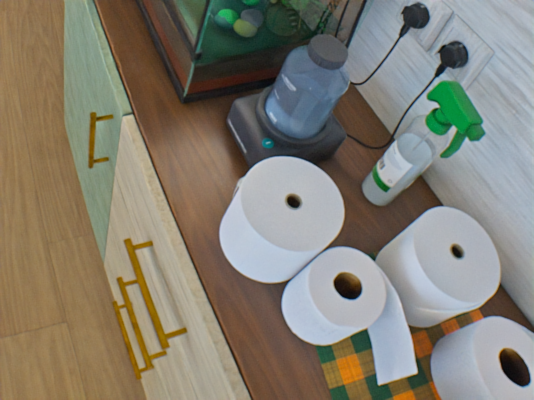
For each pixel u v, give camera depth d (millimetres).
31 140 1428
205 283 471
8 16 1858
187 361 502
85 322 1020
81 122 1016
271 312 455
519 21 501
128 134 621
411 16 626
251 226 440
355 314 393
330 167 638
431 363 423
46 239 1179
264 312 454
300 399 382
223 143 638
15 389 860
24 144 1410
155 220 548
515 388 354
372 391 395
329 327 390
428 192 627
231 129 646
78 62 954
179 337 520
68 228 1222
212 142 636
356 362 417
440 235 461
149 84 698
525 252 490
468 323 466
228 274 485
